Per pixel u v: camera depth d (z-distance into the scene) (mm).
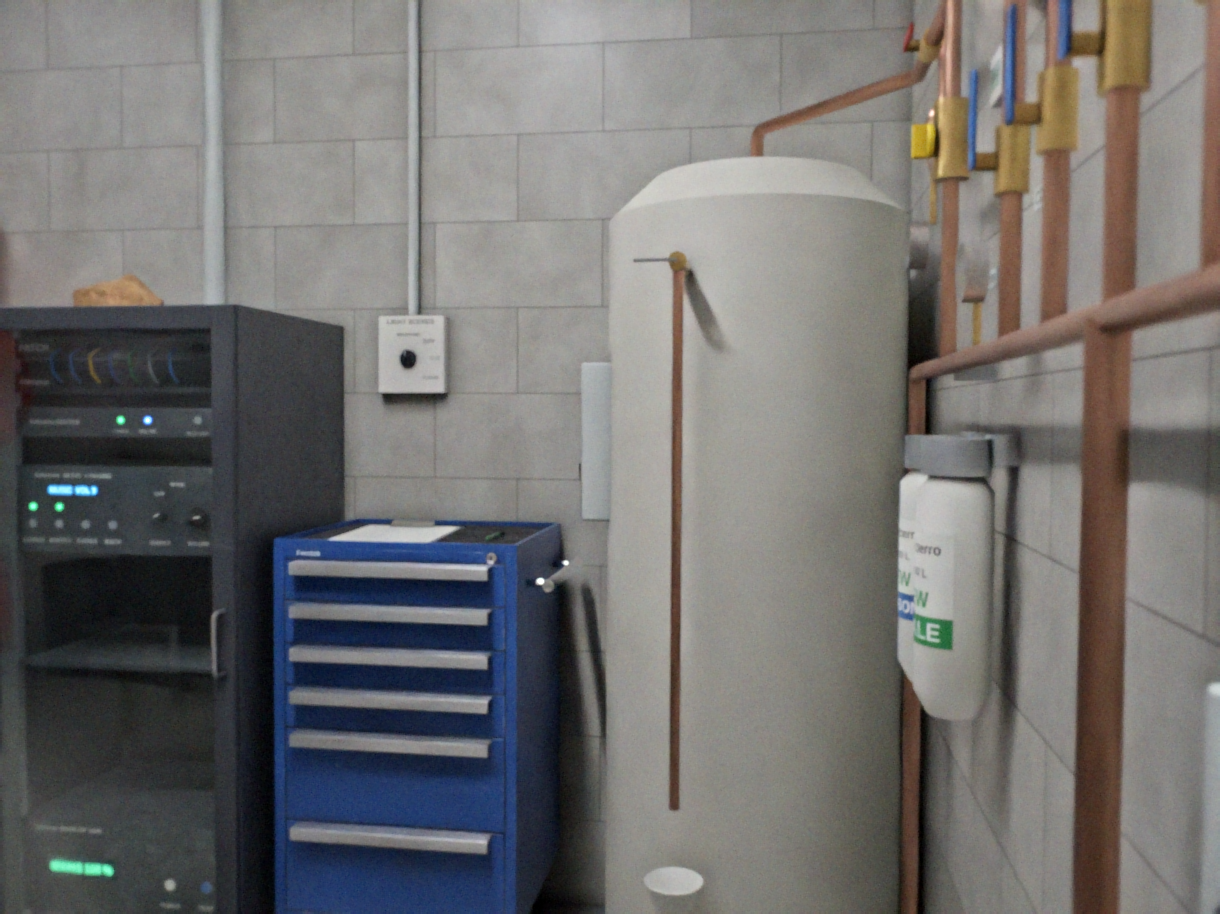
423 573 1982
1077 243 1021
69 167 2562
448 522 2435
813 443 1727
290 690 2067
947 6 1330
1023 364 1235
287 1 2463
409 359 2394
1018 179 982
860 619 1777
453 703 1982
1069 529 1038
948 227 1335
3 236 2595
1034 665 1169
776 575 1728
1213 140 522
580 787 2419
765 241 1711
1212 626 701
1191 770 733
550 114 2378
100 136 2547
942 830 1769
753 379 1720
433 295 2433
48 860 2162
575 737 2416
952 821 1675
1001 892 1321
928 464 1270
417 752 1996
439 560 2012
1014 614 1267
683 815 1784
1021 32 984
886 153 2269
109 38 2535
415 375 2404
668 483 1786
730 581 1739
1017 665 1249
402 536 2158
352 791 2055
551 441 2402
